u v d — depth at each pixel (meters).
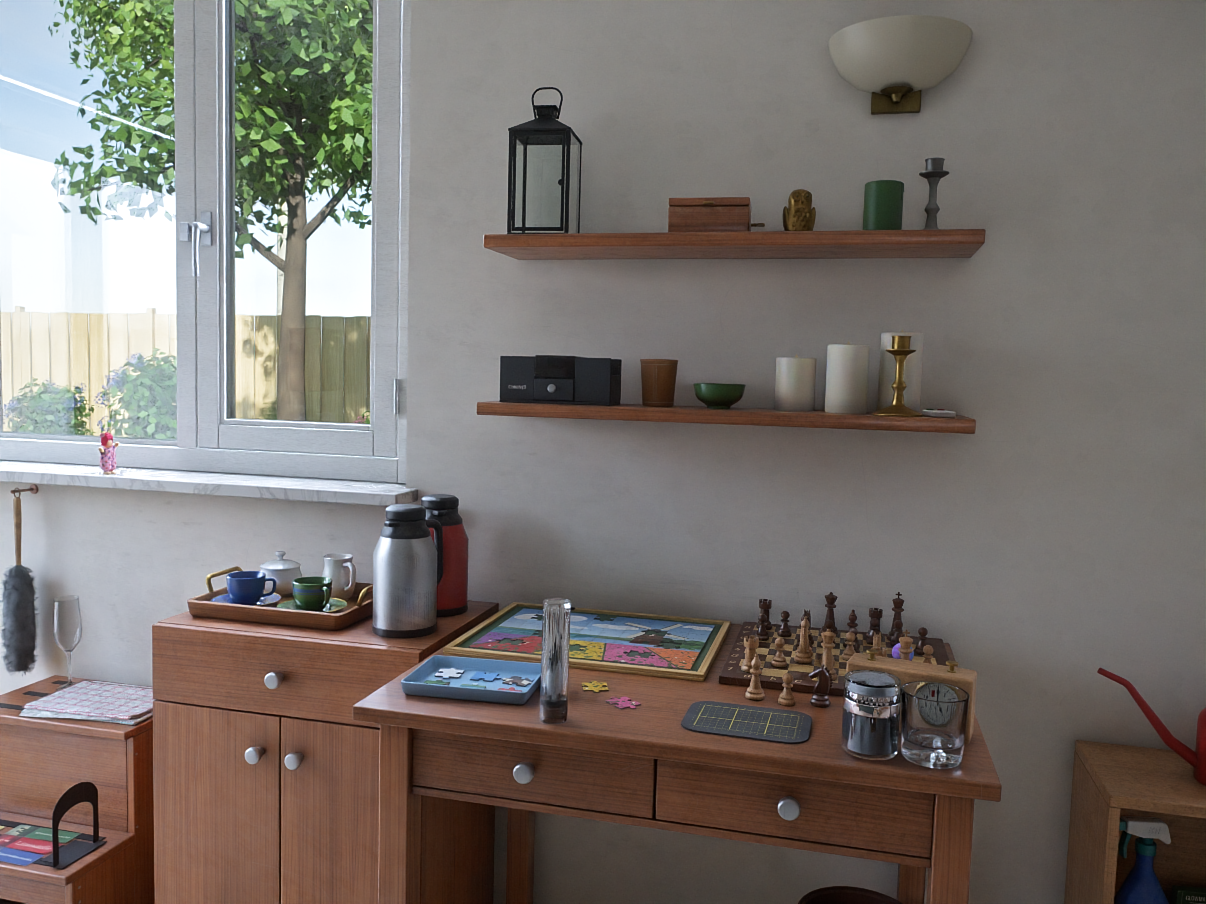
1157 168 1.747
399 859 1.485
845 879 1.978
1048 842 1.874
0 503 2.444
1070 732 1.850
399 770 1.475
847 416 1.700
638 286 1.998
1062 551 1.831
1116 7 1.745
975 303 1.839
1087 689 1.838
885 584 1.917
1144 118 1.746
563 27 1.999
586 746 1.358
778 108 1.904
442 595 1.980
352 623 1.902
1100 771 1.683
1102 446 1.801
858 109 1.867
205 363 2.348
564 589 2.085
